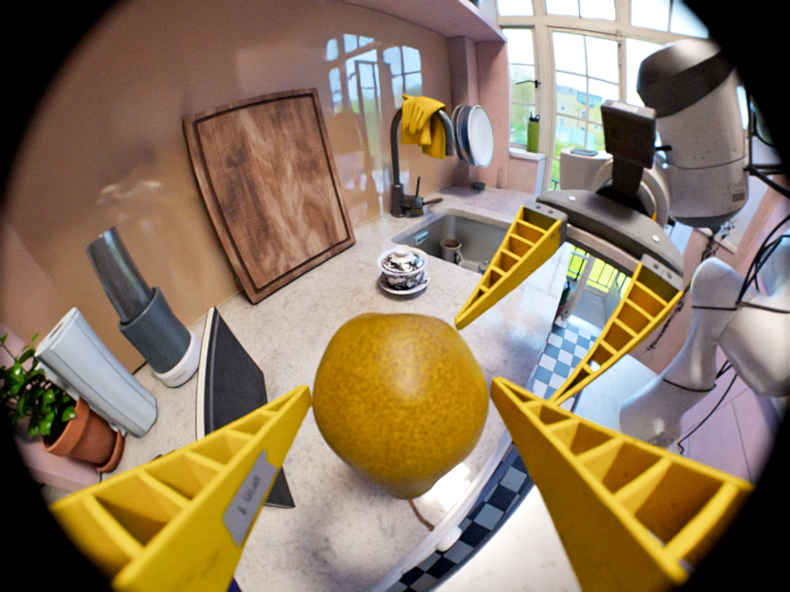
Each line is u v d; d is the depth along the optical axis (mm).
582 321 1466
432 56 666
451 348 84
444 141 584
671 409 184
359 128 631
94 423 131
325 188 557
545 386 1154
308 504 203
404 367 73
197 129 281
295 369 368
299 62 383
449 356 81
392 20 453
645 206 101
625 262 111
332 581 119
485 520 671
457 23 484
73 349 108
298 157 475
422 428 65
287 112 409
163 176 293
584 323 1449
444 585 162
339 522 187
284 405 74
